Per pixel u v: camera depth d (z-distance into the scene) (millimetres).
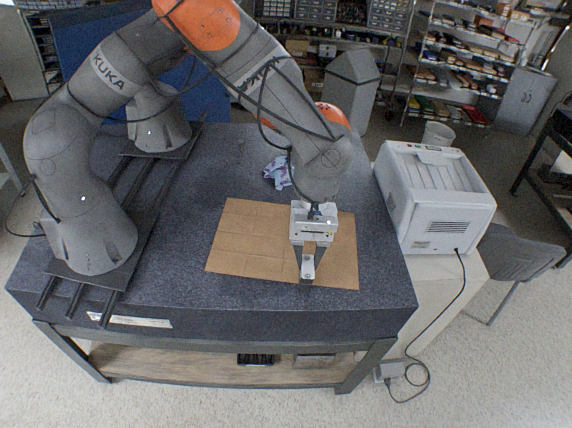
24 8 2323
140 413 1301
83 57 1587
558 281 2037
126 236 848
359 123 2960
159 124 1152
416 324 1327
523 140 3688
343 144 607
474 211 987
